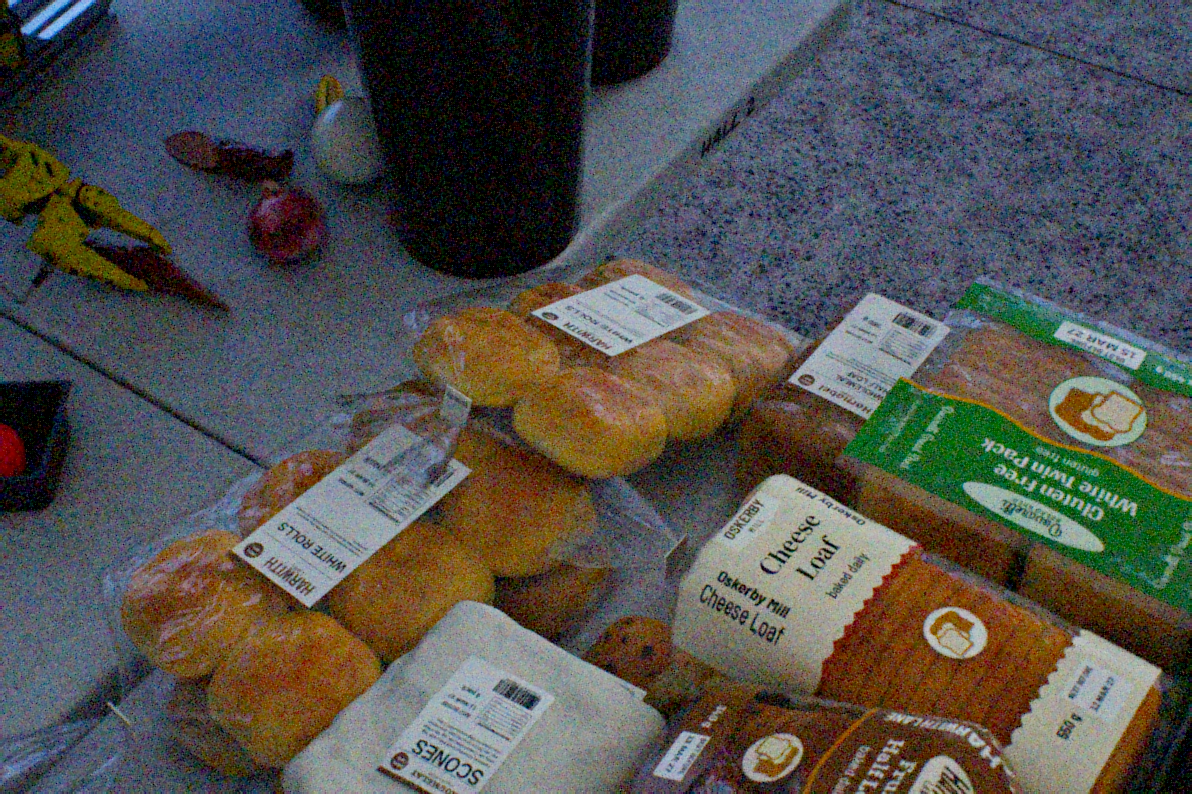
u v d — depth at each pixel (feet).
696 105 4.670
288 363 3.869
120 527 3.484
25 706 3.140
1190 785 2.208
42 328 3.979
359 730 2.596
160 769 3.029
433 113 3.655
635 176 4.415
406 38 3.500
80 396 3.794
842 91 8.973
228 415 3.738
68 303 4.049
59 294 4.076
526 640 2.703
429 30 3.459
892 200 8.216
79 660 3.221
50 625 3.288
